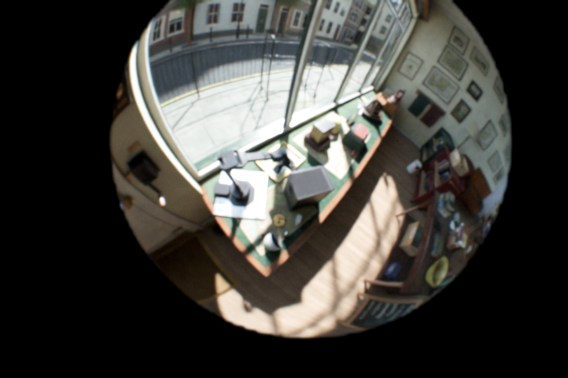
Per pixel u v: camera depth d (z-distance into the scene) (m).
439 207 1.029
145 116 0.266
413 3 1.099
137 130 0.240
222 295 0.581
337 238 1.348
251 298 0.678
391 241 1.413
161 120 0.392
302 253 1.159
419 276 0.530
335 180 1.161
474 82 1.510
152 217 0.416
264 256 0.644
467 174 2.132
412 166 2.337
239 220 0.748
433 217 0.952
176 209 0.599
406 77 2.715
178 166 0.520
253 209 0.817
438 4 1.026
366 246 1.330
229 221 0.722
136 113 0.214
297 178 0.756
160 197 0.351
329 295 0.863
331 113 1.846
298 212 0.900
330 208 0.981
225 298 0.565
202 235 0.961
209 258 0.830
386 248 1.336
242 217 0.760
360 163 1.377
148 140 0.302
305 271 1.030
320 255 1.180
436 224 0.868
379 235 1.455
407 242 1.152
